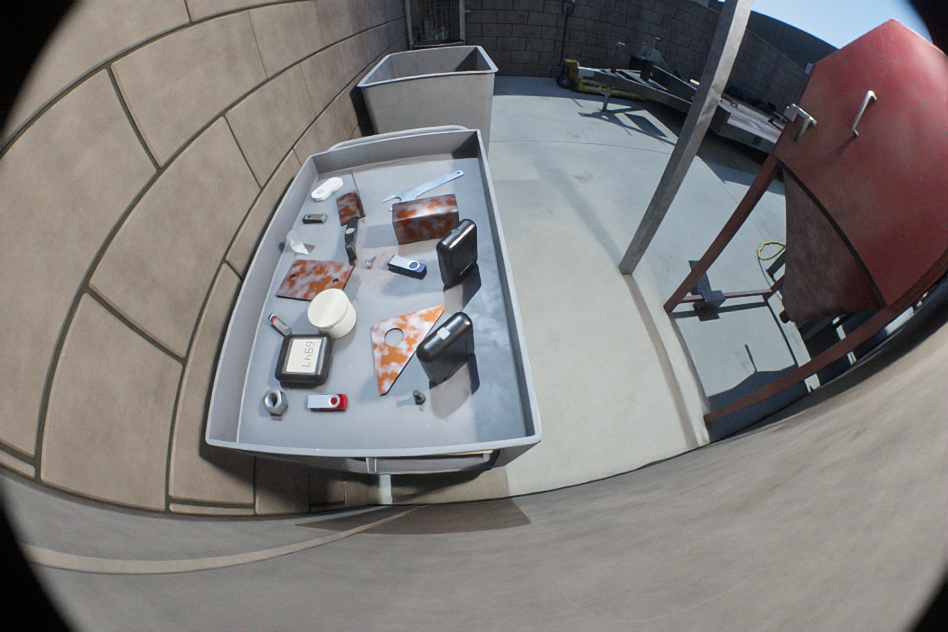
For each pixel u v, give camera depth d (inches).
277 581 4.65
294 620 2.96
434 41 75.85
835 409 11.31
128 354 6.72
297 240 17.71
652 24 94.54
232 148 13.95
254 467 15.29
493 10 94.24
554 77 130.04
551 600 4.59
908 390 3.56
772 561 2.56
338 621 3.42
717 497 8.62
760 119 95.77
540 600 4.69
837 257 17.25
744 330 48.79
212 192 12.81
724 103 92.10
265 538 8.84
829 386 28.90
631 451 38.10
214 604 2.23
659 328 48.79
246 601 2.97
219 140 12.35
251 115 15.14
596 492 23.78
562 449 38.62
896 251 8.18
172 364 9.74
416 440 12.09
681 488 13.44
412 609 4.51
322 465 19.95
